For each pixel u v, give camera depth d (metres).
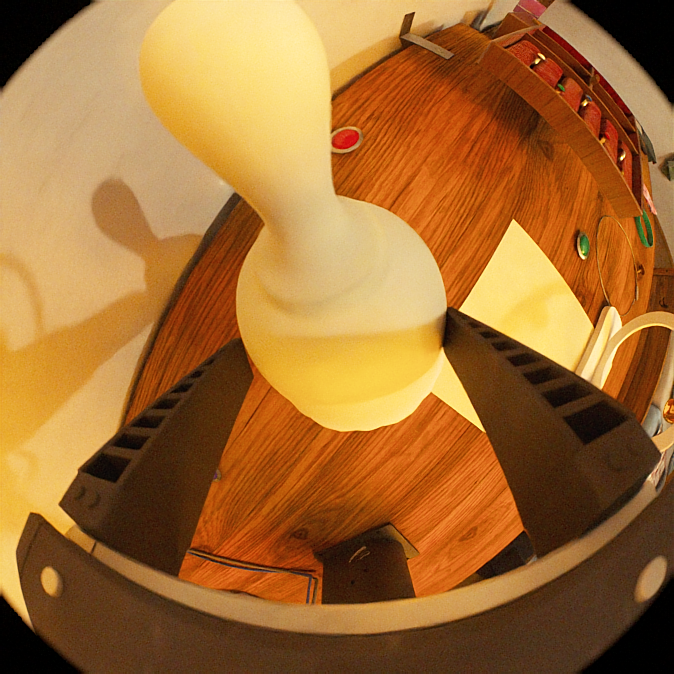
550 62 0.062
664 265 0.939
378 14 0.101
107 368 0.183
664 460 0.477
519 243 0.193
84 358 0.144
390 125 0.180
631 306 0.196
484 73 0.160
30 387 0.089
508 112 0.170
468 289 0.201
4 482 0.054
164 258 0.185
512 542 1.268
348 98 0.176
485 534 0.240
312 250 0.058
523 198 0.187
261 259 0.069
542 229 0.190
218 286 0.202
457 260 0.197
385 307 0.070
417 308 0.074
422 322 0.076
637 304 0.196
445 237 0.195
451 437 0.219
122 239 0.126
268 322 0.075
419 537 0.238
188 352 0.210
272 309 0.073
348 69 0.174
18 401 0.078
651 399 0.634
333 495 0.228
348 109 0.178
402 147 0.184
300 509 0.231
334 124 0.181
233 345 0.099
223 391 0.086
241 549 0.243
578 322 0.201
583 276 0.195
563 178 0.179
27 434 0.090
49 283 0.083
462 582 1.340
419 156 0.185
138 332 0.209
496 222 0.191
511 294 0.199
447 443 0.220
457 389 0.211
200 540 0.244
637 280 0.191
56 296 0.092
